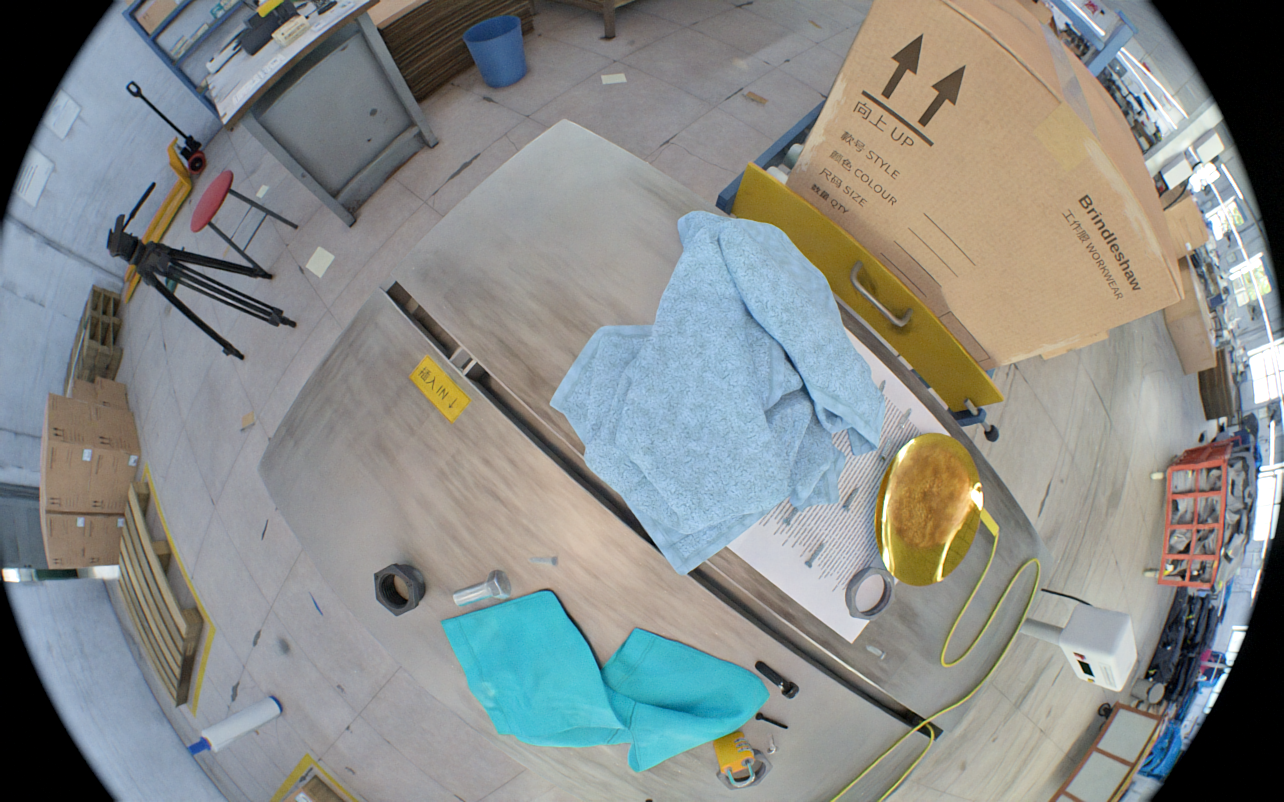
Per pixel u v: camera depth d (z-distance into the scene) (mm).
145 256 477
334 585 303
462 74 1381
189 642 820
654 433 277
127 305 1249
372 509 318
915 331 471
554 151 383
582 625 303
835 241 464
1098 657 198
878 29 189
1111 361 1141
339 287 1180
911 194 319
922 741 264
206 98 1161
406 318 350
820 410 298
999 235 261
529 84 1345
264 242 1239
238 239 1255
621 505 379
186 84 784
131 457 978
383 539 314
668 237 362
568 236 363
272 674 910
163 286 616
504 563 312
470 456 327
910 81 213
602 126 1286
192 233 1300
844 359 282
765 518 317
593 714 262
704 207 369
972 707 881
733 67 1369
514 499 321
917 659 288
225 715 815
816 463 285
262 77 507
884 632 296
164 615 780
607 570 311
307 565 1008
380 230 1218
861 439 323
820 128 337
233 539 1009
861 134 306
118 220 319
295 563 1007
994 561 303
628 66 1362
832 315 323
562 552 314
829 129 331
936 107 215
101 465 728
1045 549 301
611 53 1384
